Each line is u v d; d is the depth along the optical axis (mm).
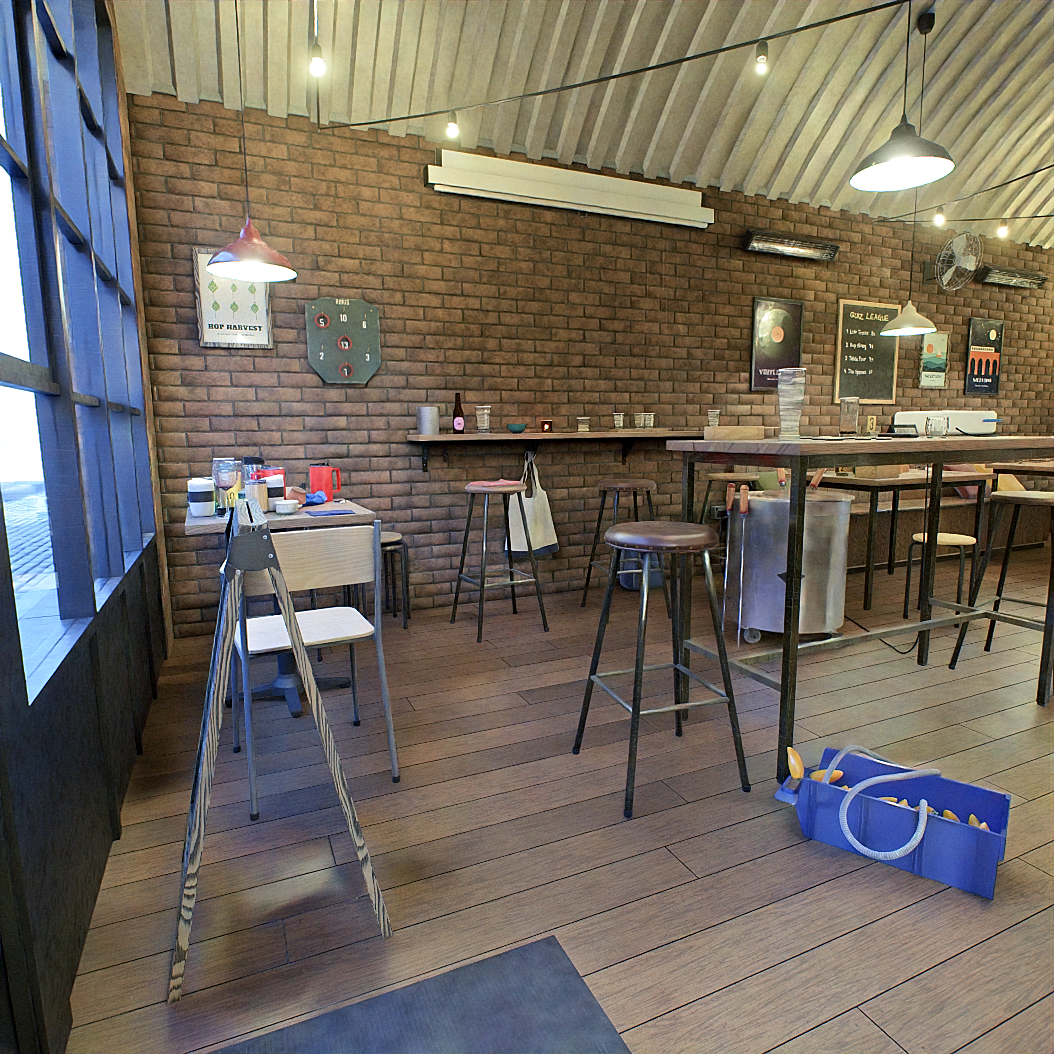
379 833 1752
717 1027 1168
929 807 1670
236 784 2002
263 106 3268
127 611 2123
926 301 5364
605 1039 1143
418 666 2999
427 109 3518
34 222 1471
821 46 3846
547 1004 1215
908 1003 1210
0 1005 953
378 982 1274
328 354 3539
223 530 2206
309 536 1839
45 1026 1022
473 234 3790
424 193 3655
